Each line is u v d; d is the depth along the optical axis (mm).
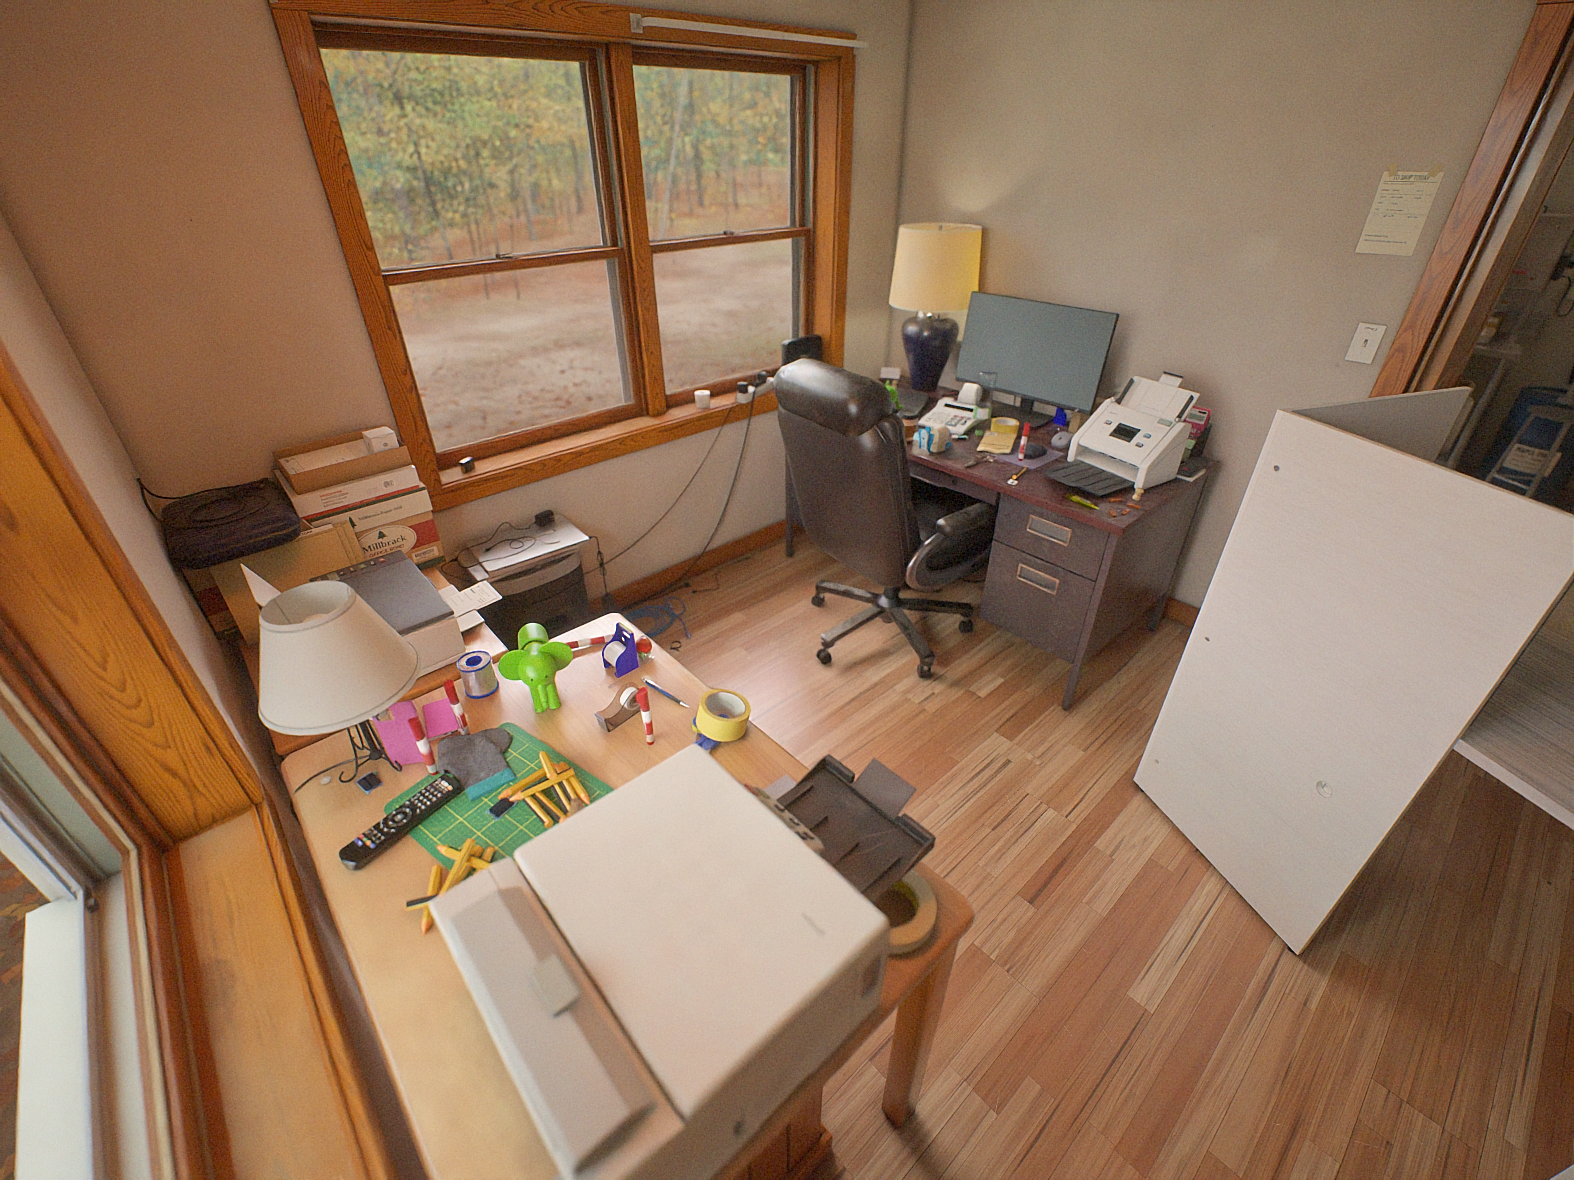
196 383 1768
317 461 1902
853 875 982
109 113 1478
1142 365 2637
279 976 925
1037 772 2216
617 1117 626
